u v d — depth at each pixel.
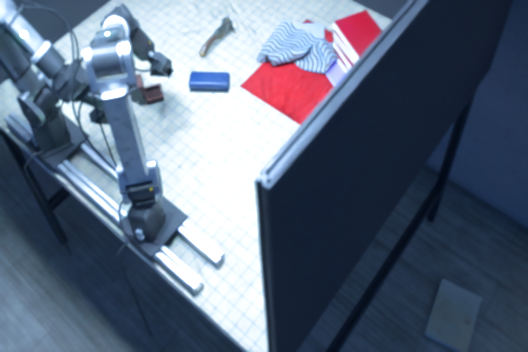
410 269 2.078
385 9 1.780
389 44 0.835
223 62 1.719
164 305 2.047
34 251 2.207
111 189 1.465
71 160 1.528
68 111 1.634
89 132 1.583
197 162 1.501
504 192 2.128
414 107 1.110
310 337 1.950
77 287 2.107
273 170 0.712
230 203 1.420
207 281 1.299
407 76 0.977
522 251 2.096
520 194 2.078
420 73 1.038
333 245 1.061
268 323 1.001
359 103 0.832
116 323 2.017
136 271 2.133
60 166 1.478
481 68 1.523
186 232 1.342
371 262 2.103
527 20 1.669
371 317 1.980
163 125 1.583
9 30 1.223
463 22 1.137
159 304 2.051
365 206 1.133
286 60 1.675
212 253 1.306
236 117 1.586
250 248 1.343
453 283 2.037
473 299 1.978
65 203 2.331
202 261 1.330
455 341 1.896
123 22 1.221
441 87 1.228
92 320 2.029
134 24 1.300
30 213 2.311
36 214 2.307
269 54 1.668
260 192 0.724
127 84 1.087
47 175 2.421
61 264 2.167
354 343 1.930
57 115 1.449
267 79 1.665
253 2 1.878
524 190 2.053
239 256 1.332
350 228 1.111
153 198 1.259
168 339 1.973
